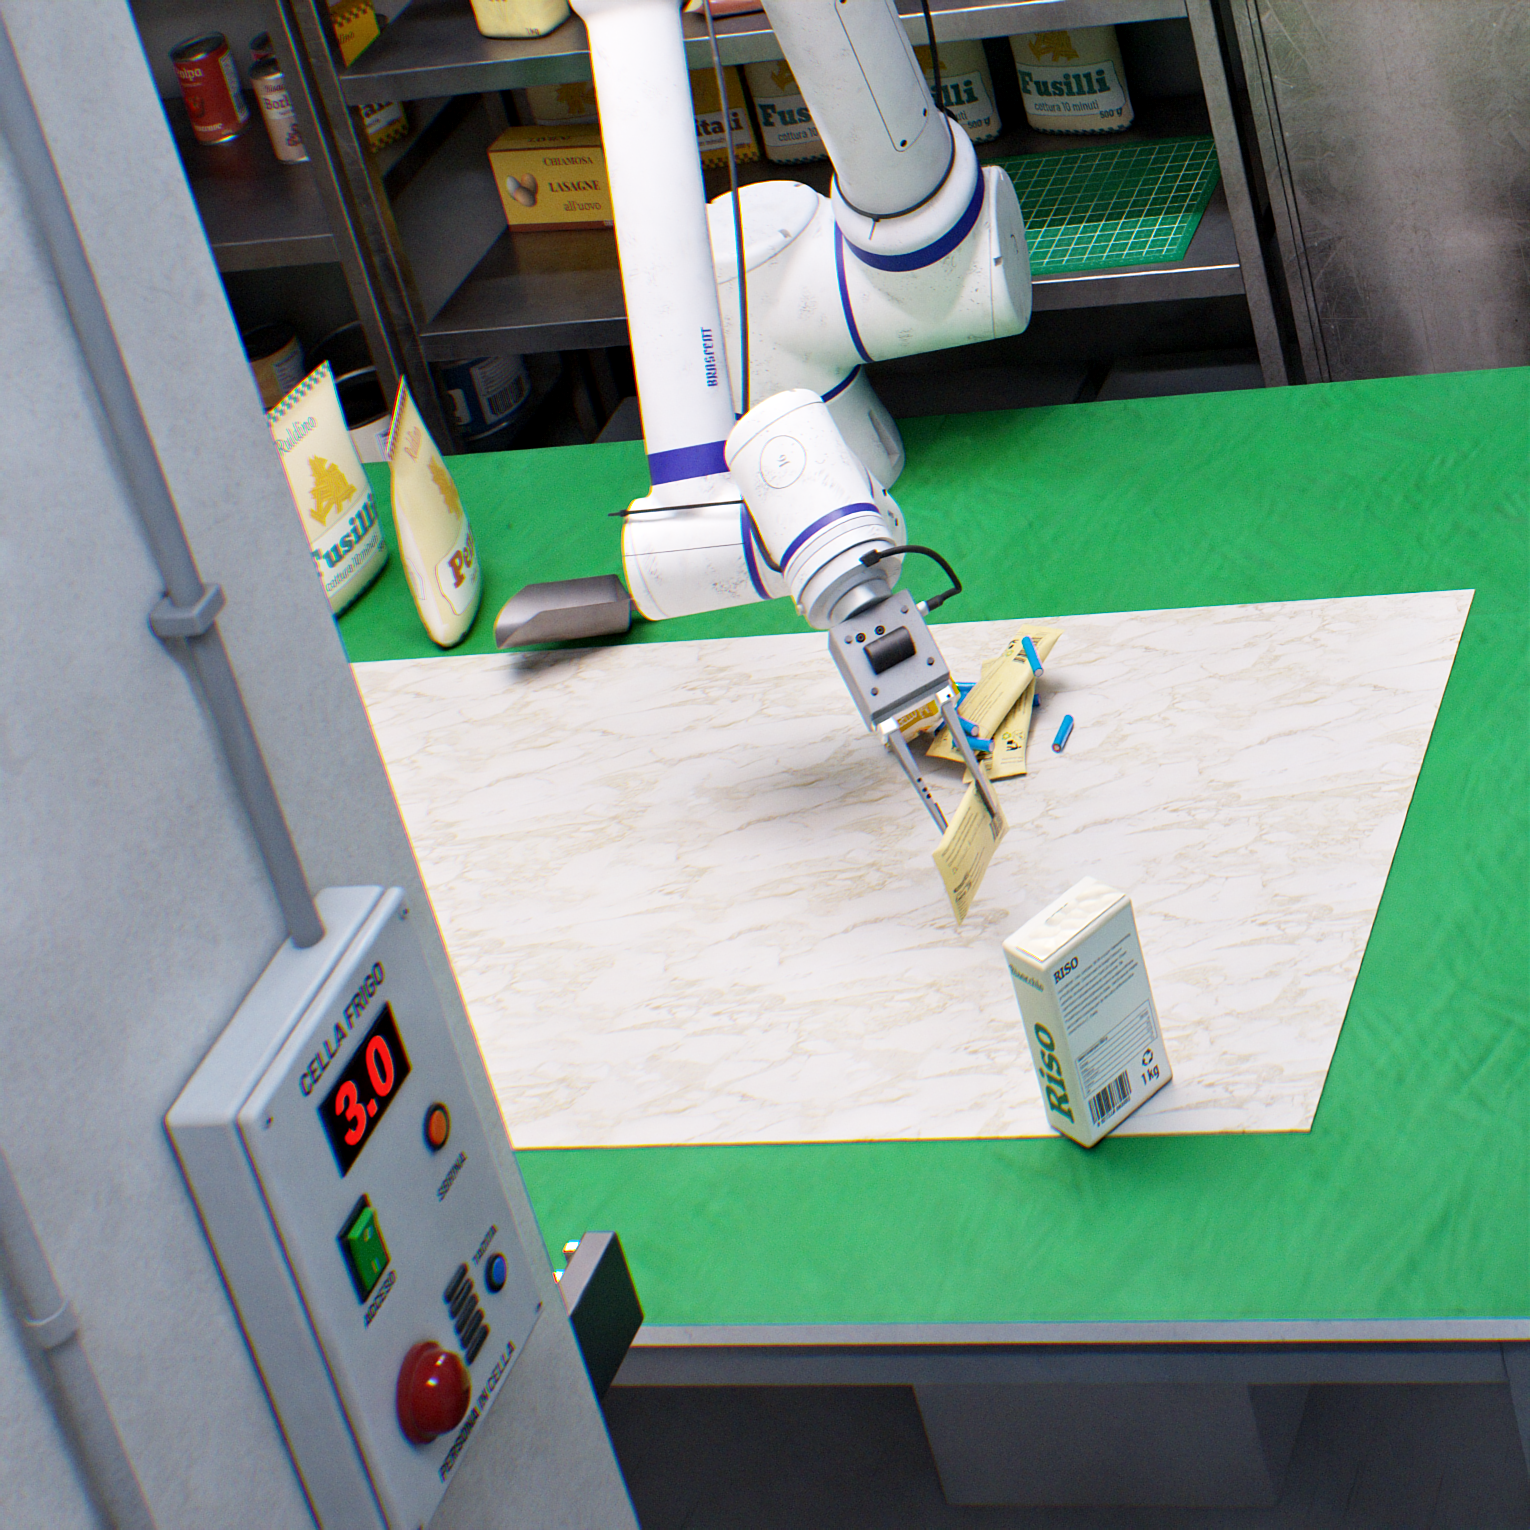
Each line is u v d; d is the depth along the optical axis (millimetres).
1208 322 4813
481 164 4967
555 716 3691
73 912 2040
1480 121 4101
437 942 2397
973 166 3750
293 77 4415
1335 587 3584
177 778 2137
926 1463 3703
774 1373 2911
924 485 3926
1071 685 3535
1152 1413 3530
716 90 4724
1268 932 3147
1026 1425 3574
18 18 2033
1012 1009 3135
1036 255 4358
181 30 4983
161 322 2145
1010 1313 2825
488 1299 2318
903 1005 3172
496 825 3547
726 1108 3106
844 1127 3051
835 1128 3053
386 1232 2211
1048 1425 3567
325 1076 2158
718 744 3582
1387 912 3139
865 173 3663
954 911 3085
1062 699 3518
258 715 2218
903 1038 3134
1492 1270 2751
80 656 2057
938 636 3661
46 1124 2008
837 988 3213
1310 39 4104
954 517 3856
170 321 2153
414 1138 2246
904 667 3185
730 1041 3182
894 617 3204
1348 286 4235
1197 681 3494
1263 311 4249
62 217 2015
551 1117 3147
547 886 3441
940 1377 2874
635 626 3810
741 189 3912
